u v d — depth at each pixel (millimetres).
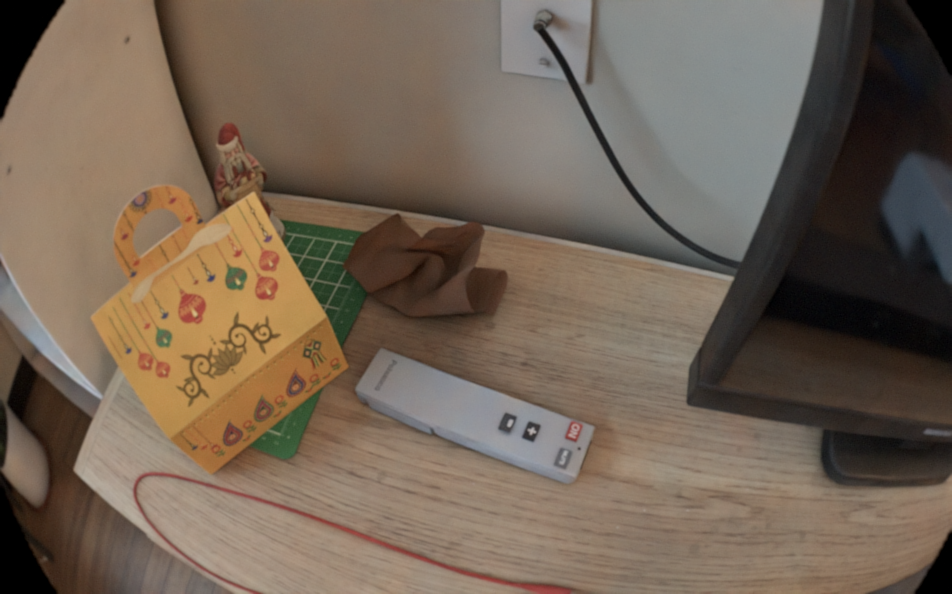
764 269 225
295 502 351
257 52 437
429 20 380
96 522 745
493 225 549
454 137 473
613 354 427
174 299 303
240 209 326
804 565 296
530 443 359
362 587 313
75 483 792
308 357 375
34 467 714
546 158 464
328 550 329
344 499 354
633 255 494
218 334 322
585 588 311
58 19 204
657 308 455
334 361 402
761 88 339
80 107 327
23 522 638
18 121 225
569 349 431
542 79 401
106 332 274
